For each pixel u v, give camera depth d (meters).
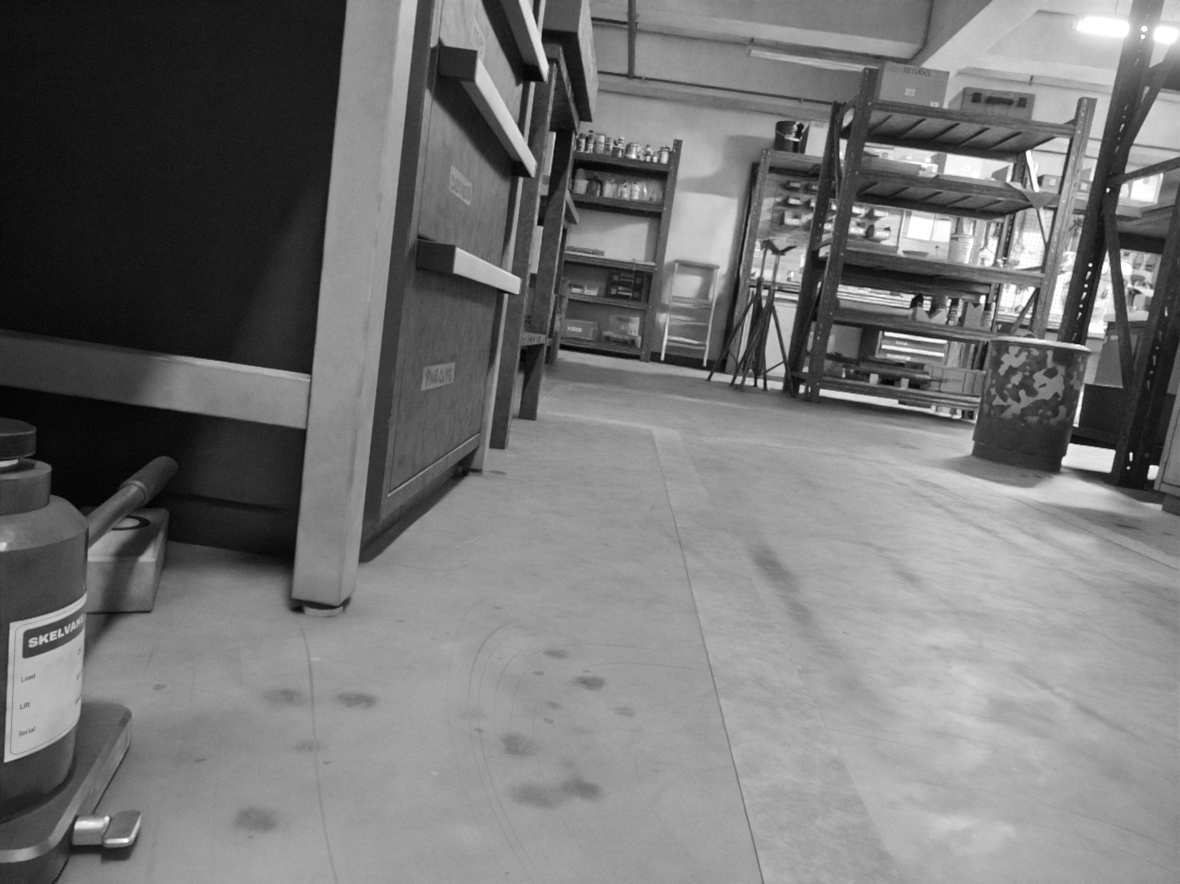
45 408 0.737
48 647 0.328
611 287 7.357
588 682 0.582
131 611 0.586
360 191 0.579
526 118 1.164
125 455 0.739
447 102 0.758
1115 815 0.502
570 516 1.074
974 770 0.534
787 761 0.509
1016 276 4.530
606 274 7.726
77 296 0.721
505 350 1.498
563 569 0.840
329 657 0.563
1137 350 5.556
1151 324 2.414
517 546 0.899
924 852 0.434
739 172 7.540
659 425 2.323
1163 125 7.309
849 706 0.605
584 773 0.463
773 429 2.700
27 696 0.324
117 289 0.719
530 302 3.926
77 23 0.689
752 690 0.607
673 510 1.202
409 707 0.509
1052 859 0.445
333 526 0.614
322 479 0.610
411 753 0.458
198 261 0.712
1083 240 2.854
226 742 0.443
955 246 4.760
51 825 0.329
